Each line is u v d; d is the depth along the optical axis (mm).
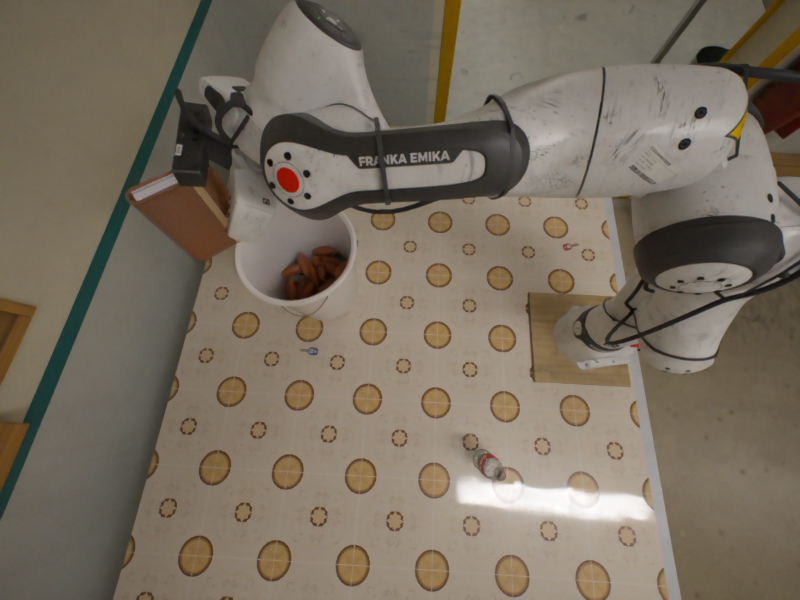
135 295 864
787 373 1724
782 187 303
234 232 420
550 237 996
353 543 748
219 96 365
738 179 272
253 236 435
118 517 867
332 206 303
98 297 765
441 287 945
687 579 1444
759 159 276
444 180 269
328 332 903
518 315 918
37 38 614
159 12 876
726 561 1465
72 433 730
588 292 940
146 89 853
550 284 948
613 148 251
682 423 1646
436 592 719
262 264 786
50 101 641
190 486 784
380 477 790
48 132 641
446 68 1348
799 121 1276
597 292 940
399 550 743
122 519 880
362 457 804
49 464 689
